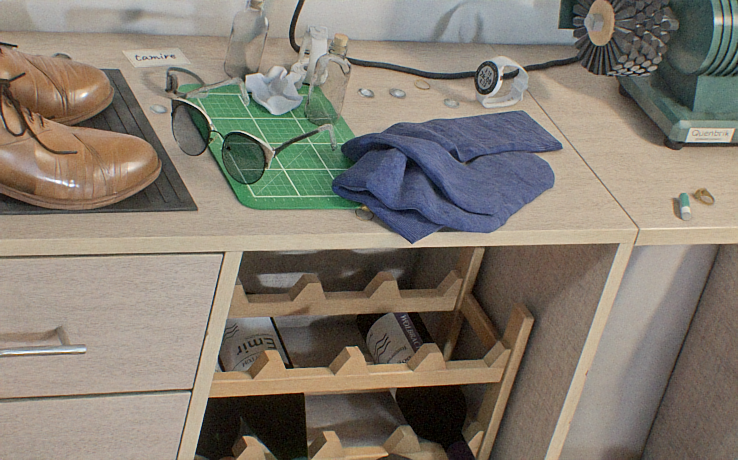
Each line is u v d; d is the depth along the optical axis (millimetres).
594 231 2194
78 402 2063
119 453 2121
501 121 2330
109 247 1968
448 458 2405
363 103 2308
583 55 2370
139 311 2026
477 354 2513
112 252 1973
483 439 2459
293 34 2364
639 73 2349
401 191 2120
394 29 2452
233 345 2417
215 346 2088
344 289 2642
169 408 2112
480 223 2128
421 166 2141
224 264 2032
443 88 2385
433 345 2364
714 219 2274
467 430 2467
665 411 2990
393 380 2353
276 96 2242
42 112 2085
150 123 2153
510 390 2426
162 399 2102
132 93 2197
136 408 2096
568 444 2984
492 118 2332
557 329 2340
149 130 2140
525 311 2377
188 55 2306
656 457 3013
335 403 2528
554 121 2381
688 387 2936
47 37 2265
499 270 2461
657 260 2838
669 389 2979
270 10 2372
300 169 2148
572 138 2356
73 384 2047
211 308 2061
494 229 2137
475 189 2170
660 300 2886
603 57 2331
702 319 2902
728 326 2846
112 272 1986
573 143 2346
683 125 2368
